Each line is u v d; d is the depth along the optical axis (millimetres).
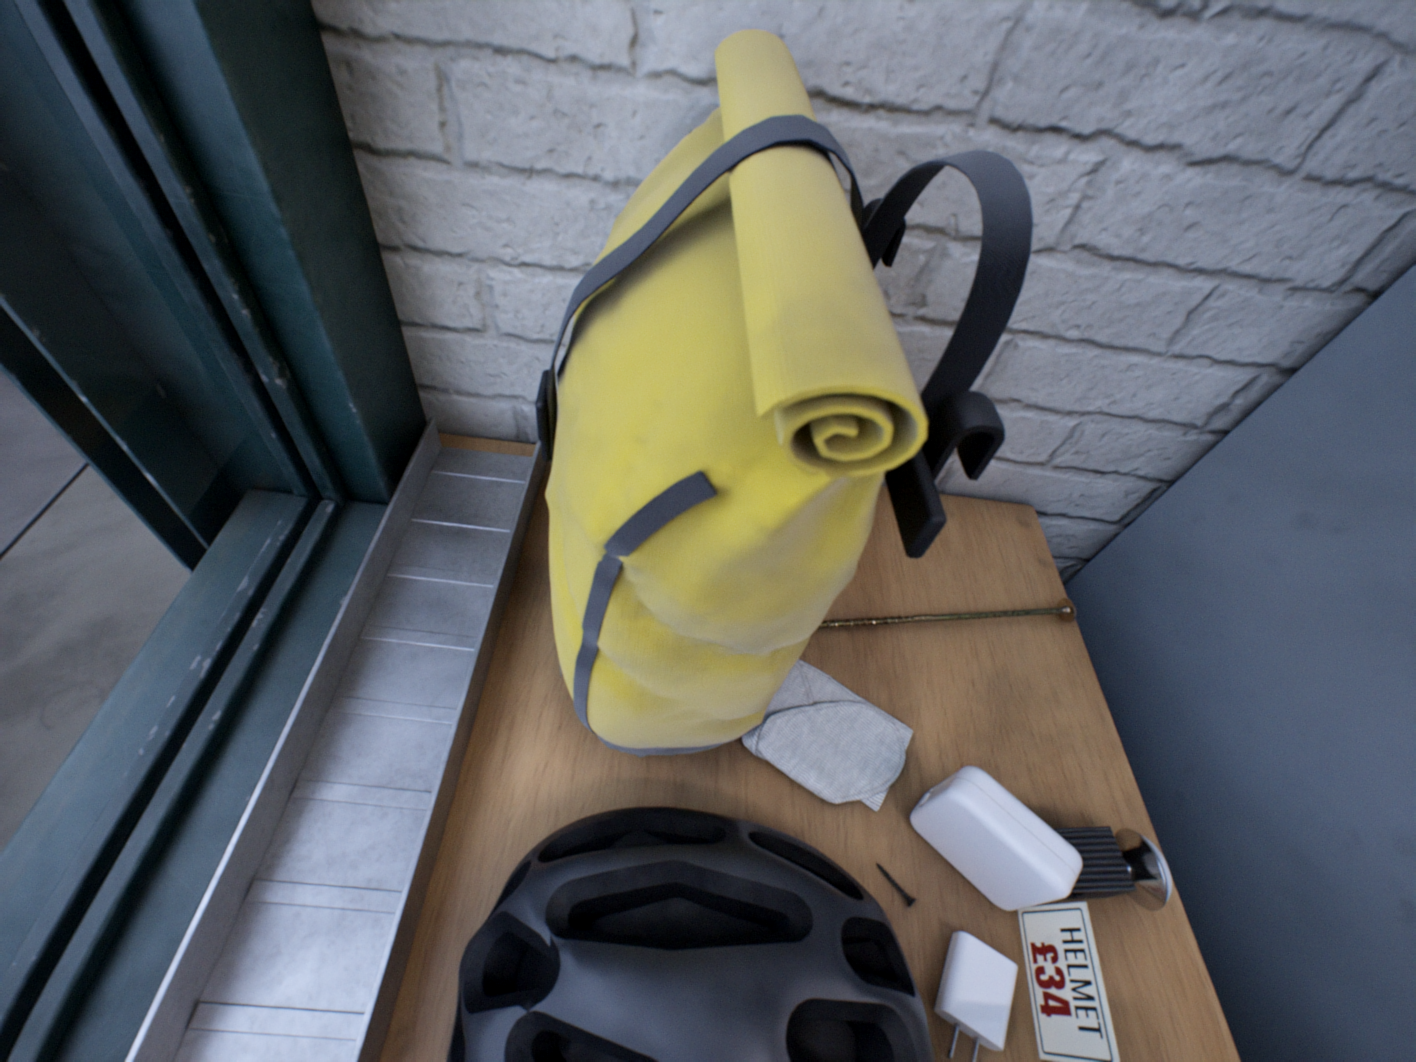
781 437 169
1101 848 430
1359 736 455
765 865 343
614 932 333
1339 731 469
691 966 298
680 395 227
